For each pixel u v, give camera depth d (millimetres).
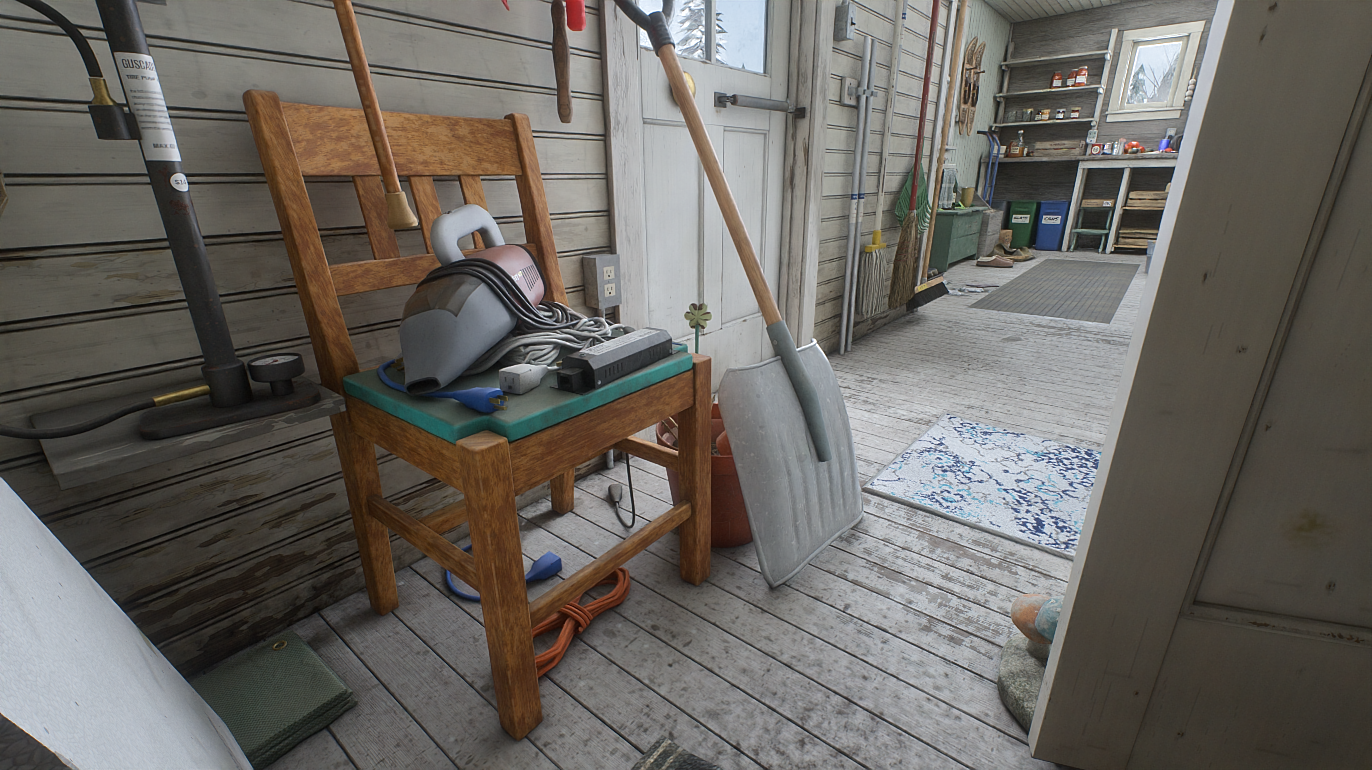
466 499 690
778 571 1079
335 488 1019
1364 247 492
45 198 689
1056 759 726
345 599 1072
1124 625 645
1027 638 910
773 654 937
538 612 790
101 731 289
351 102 915
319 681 847
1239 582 608
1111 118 5548
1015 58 5907
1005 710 834
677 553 1192
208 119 790
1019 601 872
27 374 708
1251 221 498
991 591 1073
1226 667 629
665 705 848
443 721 828
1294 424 548
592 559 1177
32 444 722
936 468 1508
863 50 2125
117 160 729
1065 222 5727
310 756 780
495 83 1093
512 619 738
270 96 779
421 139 966
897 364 2368
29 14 652
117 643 460
